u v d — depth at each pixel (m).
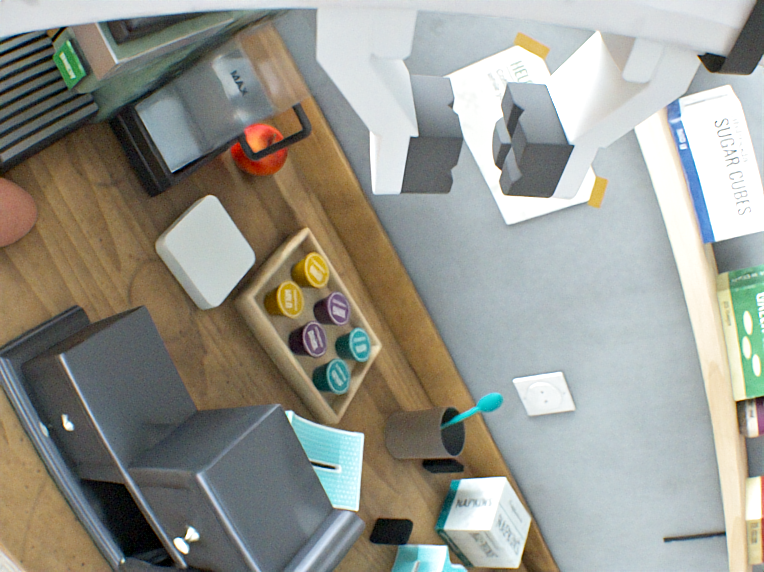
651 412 0.817
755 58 0.073
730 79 0.535
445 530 0.893
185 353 0.602
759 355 0.551
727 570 0.942
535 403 0.882
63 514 0.446
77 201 0.524
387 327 0.909
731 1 0.066
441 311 0.870
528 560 1.125
